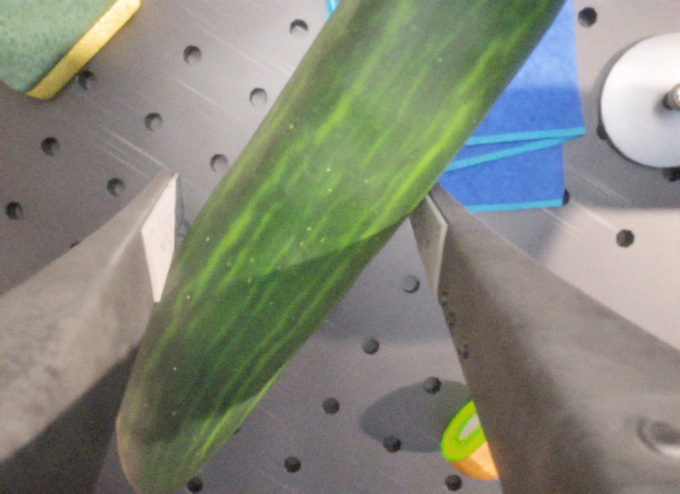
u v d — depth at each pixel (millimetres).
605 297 371
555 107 349
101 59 365
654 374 67
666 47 346
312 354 382
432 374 381
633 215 364
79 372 75
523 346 74
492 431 85
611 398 63
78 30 332
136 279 101
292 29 370
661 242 365
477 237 102
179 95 366
